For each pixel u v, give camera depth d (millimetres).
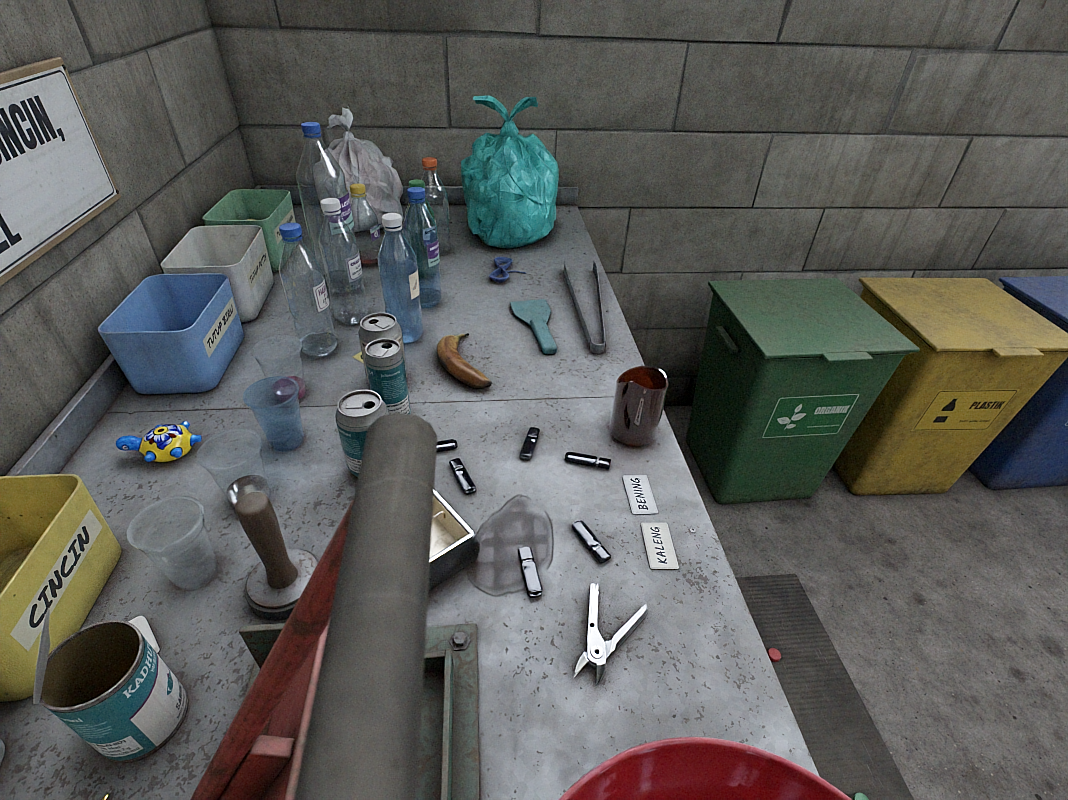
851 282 1916
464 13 1339
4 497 610
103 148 902
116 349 832
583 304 1172
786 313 1554
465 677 561
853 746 1263
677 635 610
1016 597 1584
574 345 1050
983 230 1839
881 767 1232
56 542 555
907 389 1574
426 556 178
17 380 722
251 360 976
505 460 809
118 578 640
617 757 380
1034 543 1735
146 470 769
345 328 1067
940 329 1515
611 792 392
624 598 643
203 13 1260
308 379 940
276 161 1506
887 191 1722
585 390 944
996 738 1292
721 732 536
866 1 1402
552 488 770
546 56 1412
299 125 1459
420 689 148
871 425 1740
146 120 1024
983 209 1792
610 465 808
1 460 694
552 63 1422
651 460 819
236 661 572
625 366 1003
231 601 623
